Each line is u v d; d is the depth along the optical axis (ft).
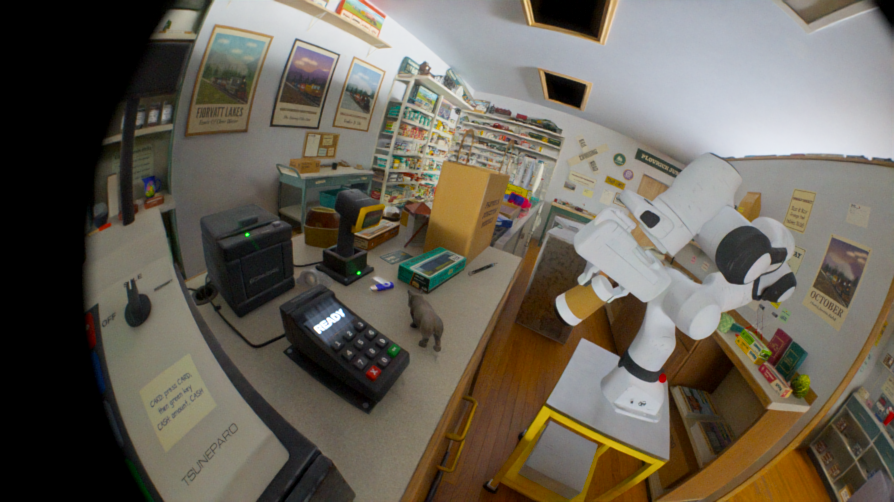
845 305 1.561
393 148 8.205
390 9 4.344
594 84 8.201
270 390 0.600
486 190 2.046
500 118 13.772
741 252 0.894
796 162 2.867
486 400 4.411
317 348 0.754
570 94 10.298
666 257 8.295
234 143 2.624
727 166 0.870
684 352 3.892
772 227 1.172
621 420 1.861
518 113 13.607
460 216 2.116
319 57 3.676
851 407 2.398
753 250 0.856
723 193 0.915
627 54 5.118
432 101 9.340
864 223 1.260
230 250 0.625
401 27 5.663
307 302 0.856
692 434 2.891
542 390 5.096
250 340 0.708
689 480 2.310
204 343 0.237
